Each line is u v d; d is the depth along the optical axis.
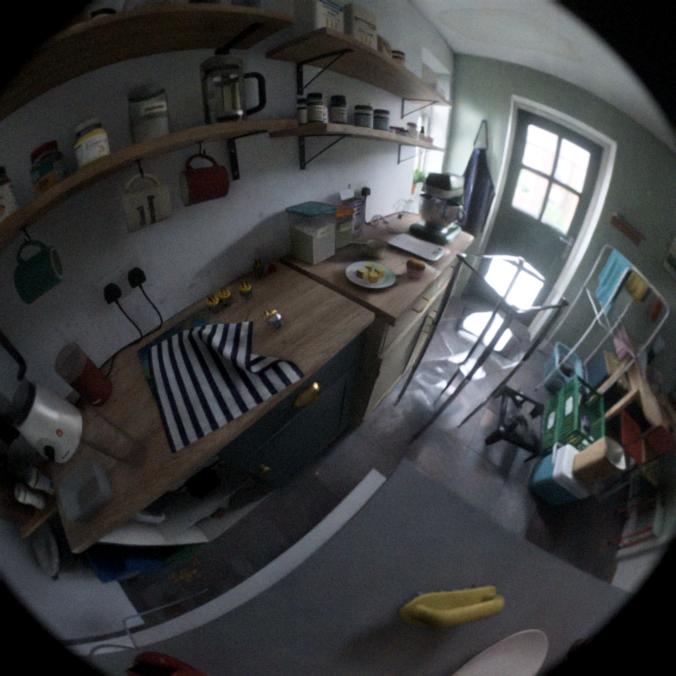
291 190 0.703
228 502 0.853
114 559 0.404
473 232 1.647
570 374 1.283
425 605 0.142
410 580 0.196
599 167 0.527
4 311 0.165
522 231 1.439
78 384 0.314
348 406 0.968
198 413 0.405
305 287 0.692
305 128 0.434
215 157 0.457
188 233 0.531
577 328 1.231
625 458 0.605
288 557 0.236
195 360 0.493
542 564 0.136
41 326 0.278
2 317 0.161
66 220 0.248
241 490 0.922
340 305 0.631
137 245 0.434
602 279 0.777
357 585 0.200
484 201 1.406
